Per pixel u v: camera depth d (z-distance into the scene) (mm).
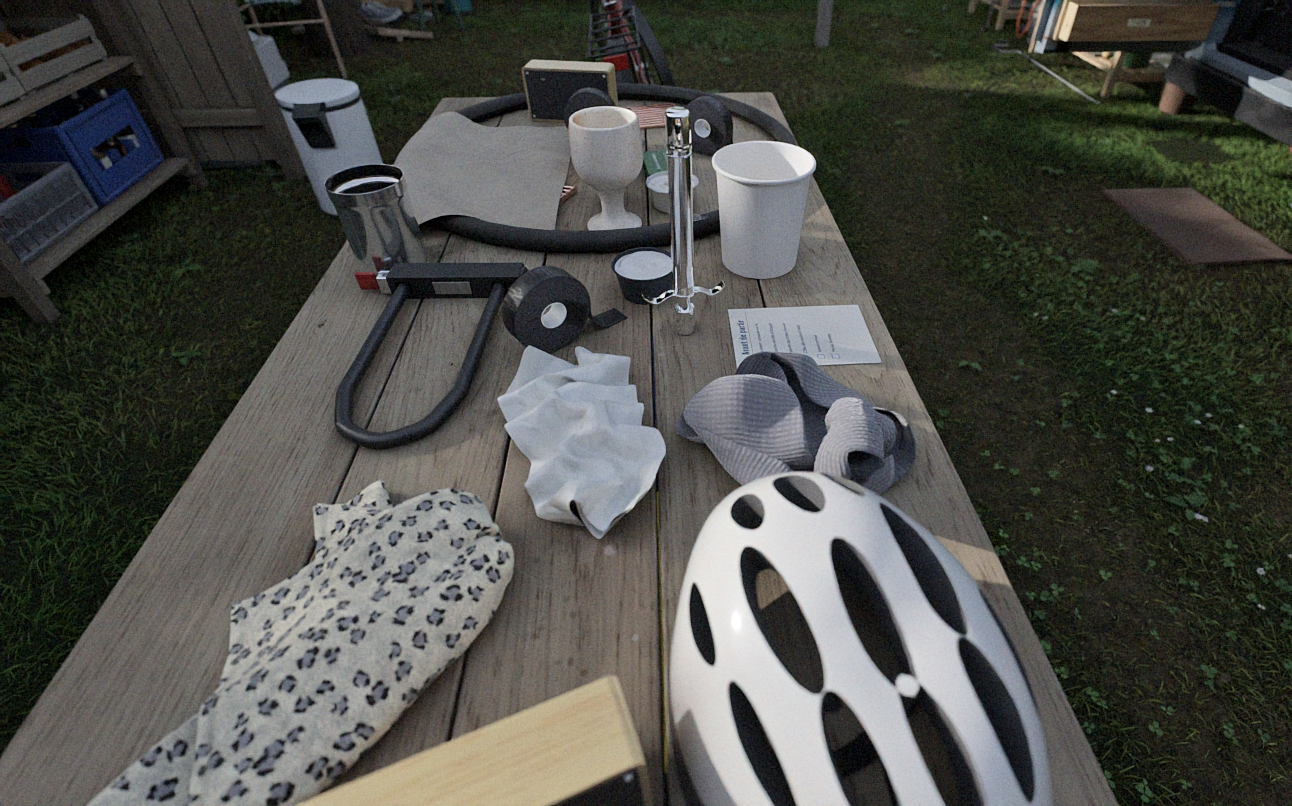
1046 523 1483
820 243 863
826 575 330
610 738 313
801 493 402
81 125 2191
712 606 347
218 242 2357
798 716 296
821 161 3007
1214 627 1298
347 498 532
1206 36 2751
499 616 457
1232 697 1195
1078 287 2235
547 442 559
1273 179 2948
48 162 2129
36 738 393
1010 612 466
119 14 2299
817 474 401
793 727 295
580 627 452
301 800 356
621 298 758
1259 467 1624
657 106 1232
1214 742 1136
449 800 292
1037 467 1610
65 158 2156
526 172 989
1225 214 2631
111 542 1385
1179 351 1975
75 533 1407
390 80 3767
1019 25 4875
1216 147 3227
